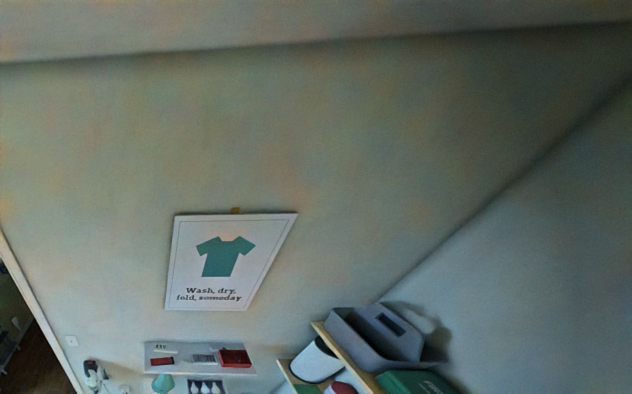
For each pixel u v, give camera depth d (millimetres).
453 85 510
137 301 1098
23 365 2676
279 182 675
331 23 384
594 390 525
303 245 828
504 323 658
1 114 587
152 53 496
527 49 467
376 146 599
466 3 337
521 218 631
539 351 599
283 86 524
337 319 968
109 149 633
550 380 582
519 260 633
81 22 341
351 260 866
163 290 1034
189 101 551
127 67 513
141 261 918
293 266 900
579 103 521
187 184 692
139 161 652
